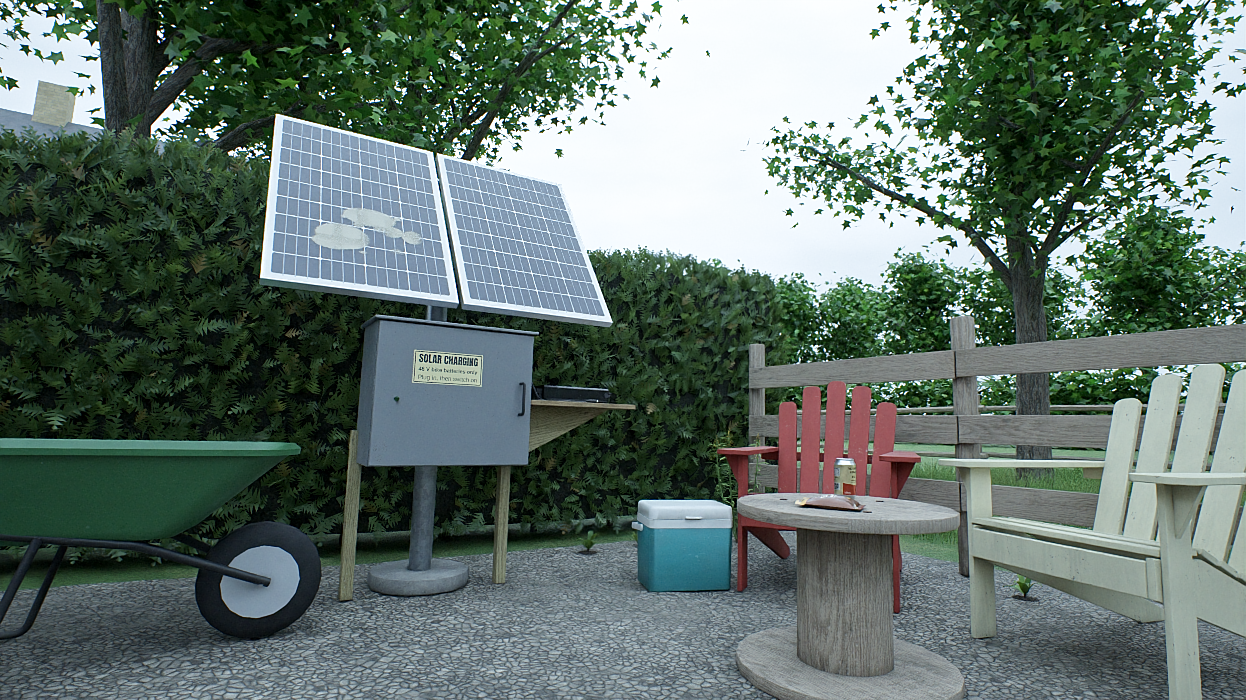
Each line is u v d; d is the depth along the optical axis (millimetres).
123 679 1541
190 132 4961
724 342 4480
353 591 2405
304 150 2565
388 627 2012
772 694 1561
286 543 1902
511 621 2119
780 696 1539
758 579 2804
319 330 3099
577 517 3732
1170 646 1495
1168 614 1505
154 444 2017
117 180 2770
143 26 4773
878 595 1645
